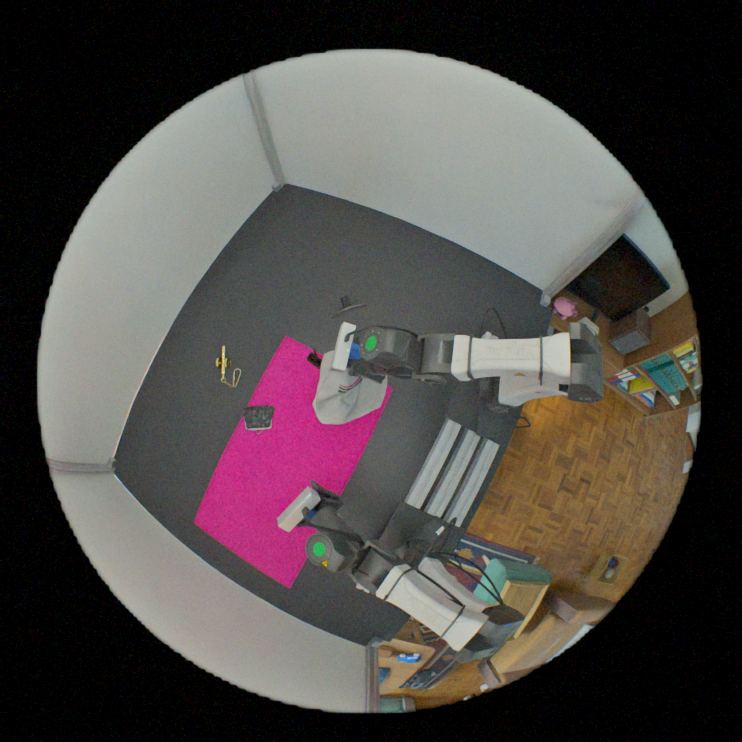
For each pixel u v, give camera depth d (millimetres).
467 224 792
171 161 475
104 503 567
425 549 559
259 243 907
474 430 736
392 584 395
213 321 851
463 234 843
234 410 796
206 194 686
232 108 497
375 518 738
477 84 316
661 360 1029
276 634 549
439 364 447
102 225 390
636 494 1463
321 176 864
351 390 772
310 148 740
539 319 846
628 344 1058
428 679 1221
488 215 713
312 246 899
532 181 521
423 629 1342
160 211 565
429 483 717
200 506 735
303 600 685
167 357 830
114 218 420
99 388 623
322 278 874
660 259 740
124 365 707
